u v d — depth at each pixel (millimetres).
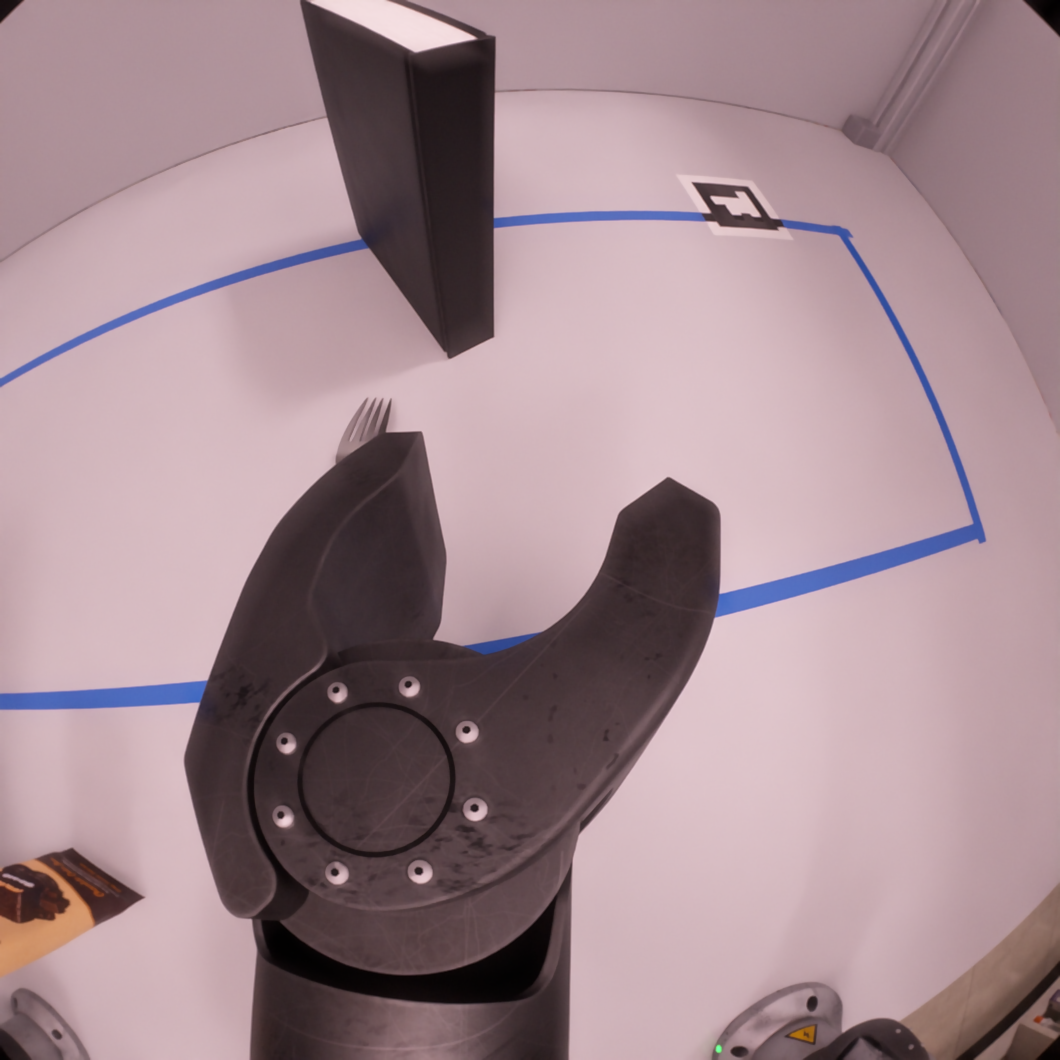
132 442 299
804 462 317
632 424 317
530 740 74
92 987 182
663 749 267
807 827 255
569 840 74
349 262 344
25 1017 133
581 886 244
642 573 97
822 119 457
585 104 424
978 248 394
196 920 219
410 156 177
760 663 281
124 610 269
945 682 281
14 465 290
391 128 174
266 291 335
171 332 325
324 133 397
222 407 308
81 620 264
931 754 267
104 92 251
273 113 379
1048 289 311
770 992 221
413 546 140
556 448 310
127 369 315
